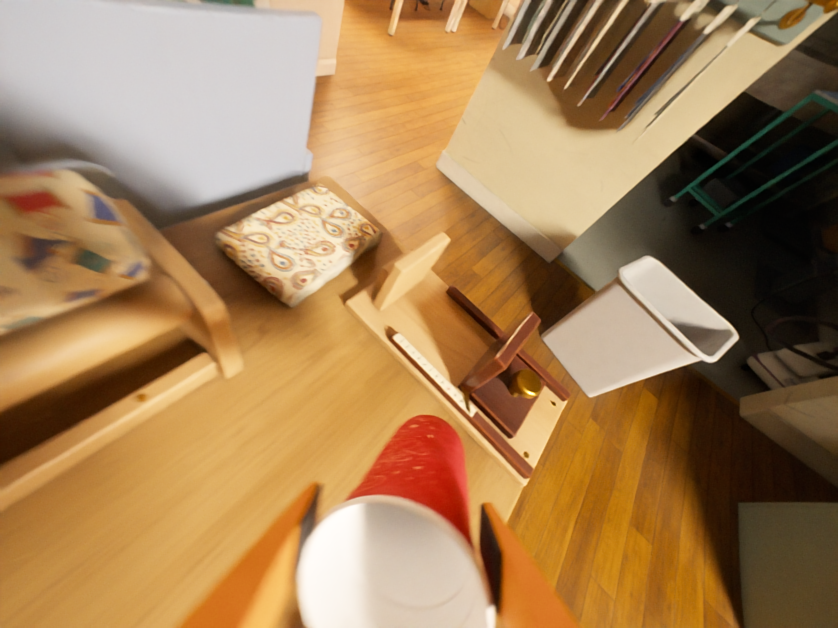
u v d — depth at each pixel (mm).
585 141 1694
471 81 3250
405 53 3078
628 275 1536
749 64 1324
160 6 345
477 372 399
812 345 1957
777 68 3400
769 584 1301
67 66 329
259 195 601
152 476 309
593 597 1148
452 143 2118
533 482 1280
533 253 2082
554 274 2034
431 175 2179
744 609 1300
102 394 330
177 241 439
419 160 2228
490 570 148
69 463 291
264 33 421
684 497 1472
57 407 317
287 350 408
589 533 1251
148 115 395
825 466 1773
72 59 328
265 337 408
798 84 3380
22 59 311
